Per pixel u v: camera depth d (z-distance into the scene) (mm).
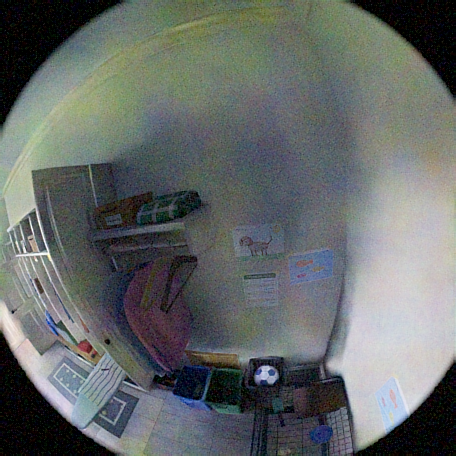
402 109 282
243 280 1084
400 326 386
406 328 350
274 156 843
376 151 497
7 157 737
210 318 1230
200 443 726
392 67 224
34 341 1183
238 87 744
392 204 467
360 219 731
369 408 369
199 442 737
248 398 1214
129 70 731
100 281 791
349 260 892
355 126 590
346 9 190
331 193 859
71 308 1119
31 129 750
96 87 770
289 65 662
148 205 704
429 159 248
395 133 358
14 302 1064
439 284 239
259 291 1097
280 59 655
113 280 759
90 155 950
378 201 557
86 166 739
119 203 706
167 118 835
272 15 496
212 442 744
